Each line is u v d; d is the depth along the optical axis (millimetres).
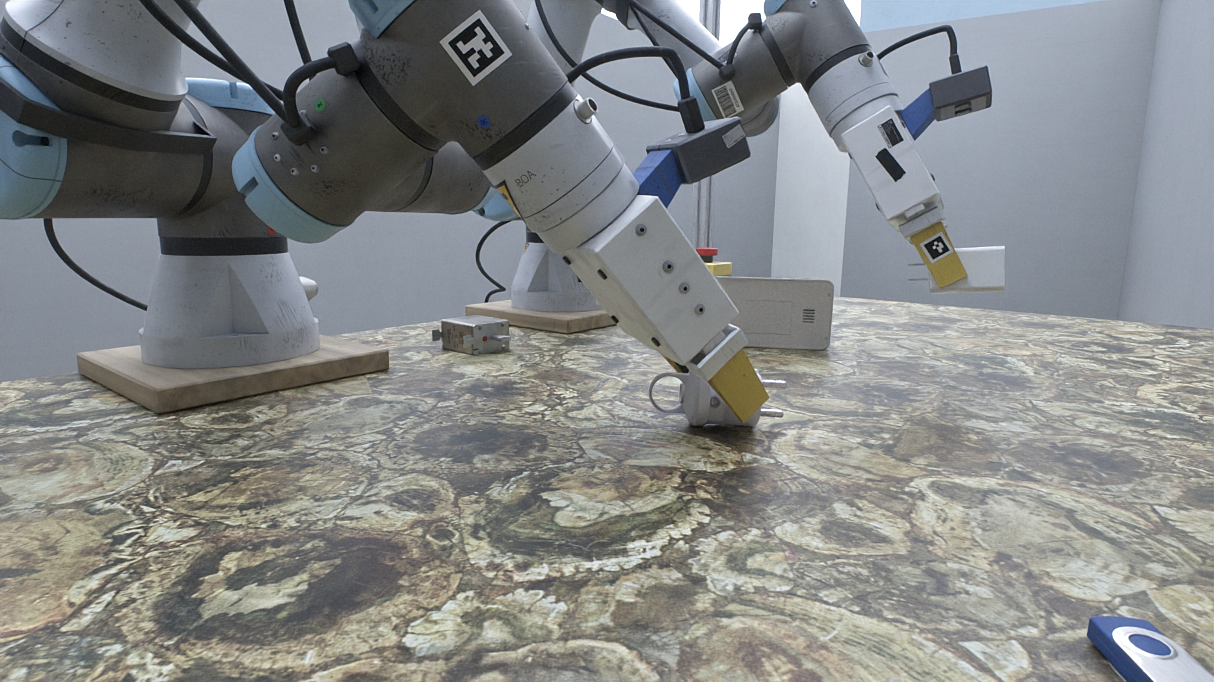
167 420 406
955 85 505
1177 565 247
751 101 589
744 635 204
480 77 292
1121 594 228
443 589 227
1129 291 4767
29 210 355
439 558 248
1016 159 5961
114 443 363
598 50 4531
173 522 272
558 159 312
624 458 355
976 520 285
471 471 334
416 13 279
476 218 3811
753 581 235
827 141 6932
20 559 239
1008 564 248
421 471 332
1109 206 5605
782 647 198
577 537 266
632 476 330
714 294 343
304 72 274
